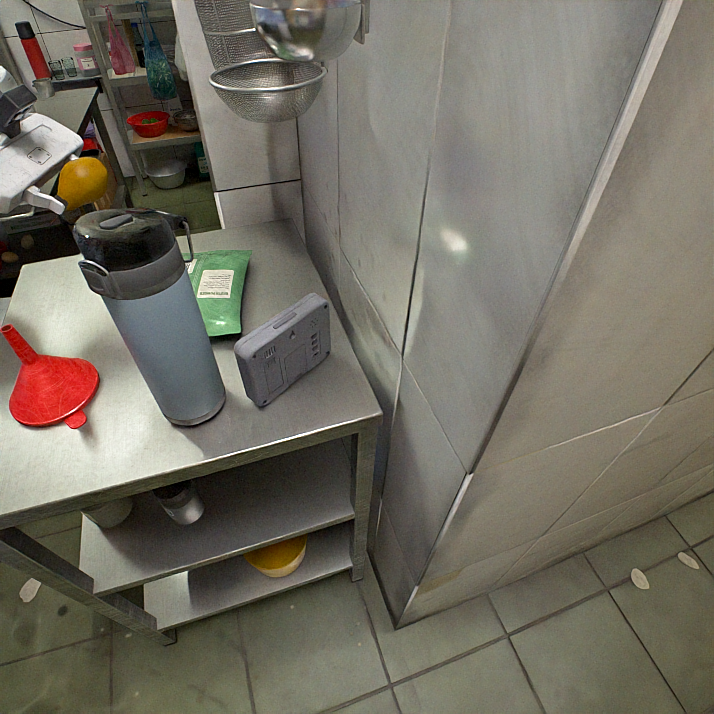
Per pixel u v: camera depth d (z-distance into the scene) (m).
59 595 1.020
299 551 0.976
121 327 0.386
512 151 0.239
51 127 0.611
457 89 0.274
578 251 0.222
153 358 0.410
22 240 1.563
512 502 0.520
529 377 0.302
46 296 0.670
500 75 0.233
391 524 0.760
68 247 1.603
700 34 0.153
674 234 0.239
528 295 0.257
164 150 2.598
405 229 0.408
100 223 0.333
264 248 0.766
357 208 0.533
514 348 0.283
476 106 0.260
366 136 0.447
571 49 0.184
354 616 1.007
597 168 0.188
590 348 0.302
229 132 0.722
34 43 1.962
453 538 0.549
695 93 0.172
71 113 1.536
